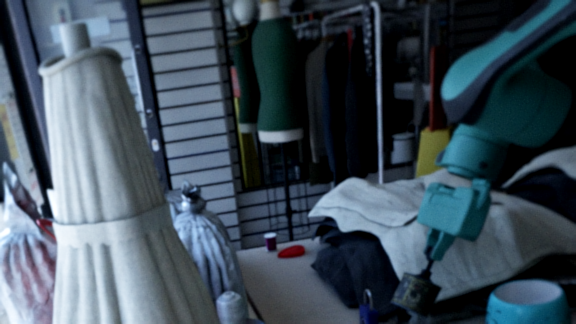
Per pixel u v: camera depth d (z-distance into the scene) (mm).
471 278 1068
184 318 576
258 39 3153
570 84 4871
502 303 894
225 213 3820
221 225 1143
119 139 528
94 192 530
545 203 1424
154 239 560
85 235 543
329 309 1208
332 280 1285
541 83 762
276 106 3219
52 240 1091
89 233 542
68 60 507
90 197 532
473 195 841
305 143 3639
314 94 3383
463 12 4462
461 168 896
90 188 529
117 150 526
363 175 3109
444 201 939
